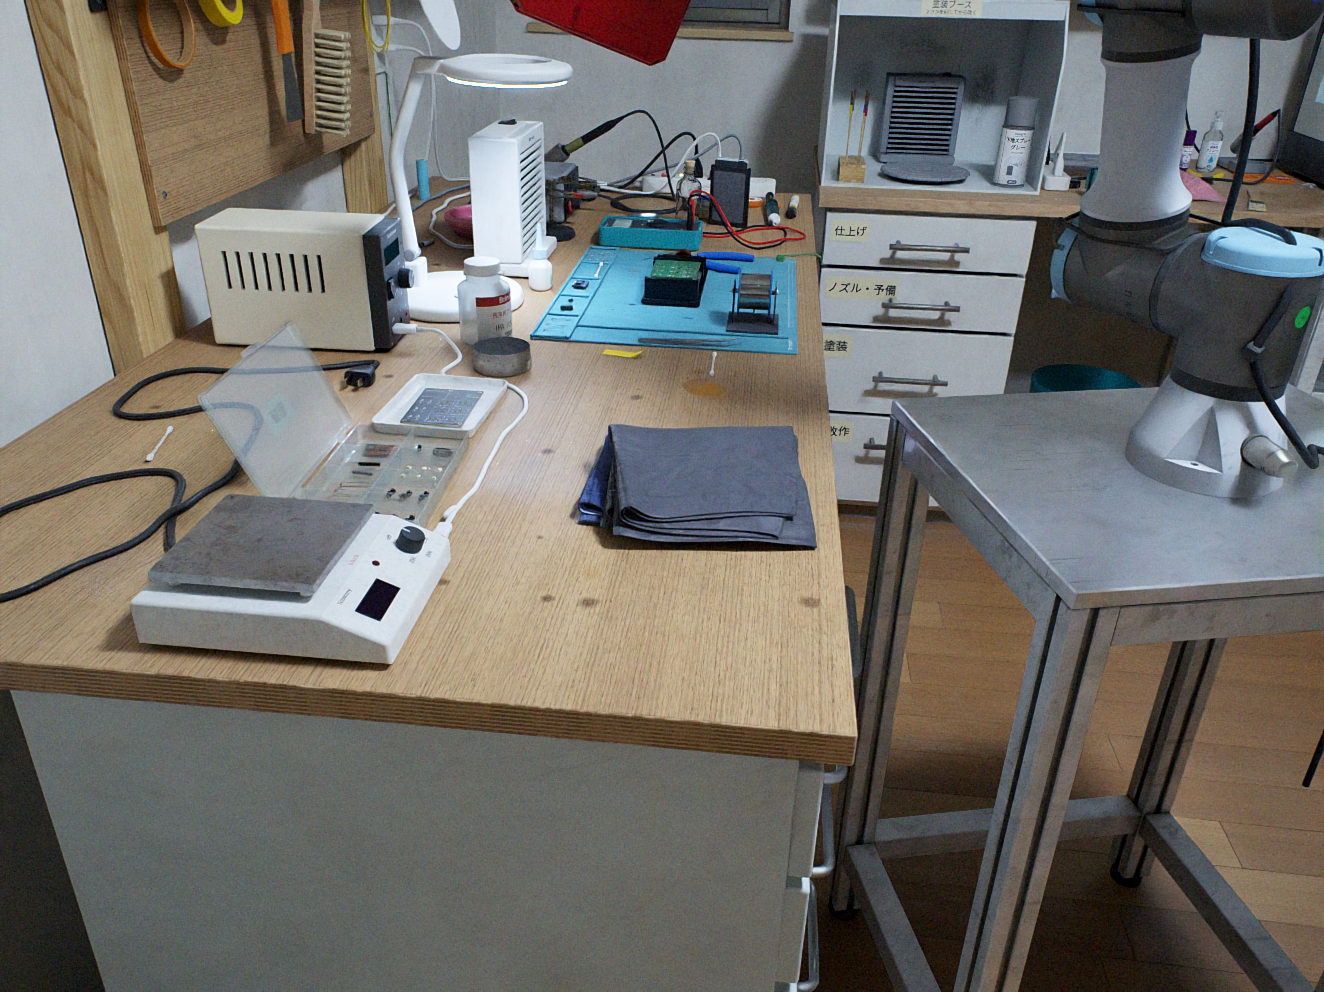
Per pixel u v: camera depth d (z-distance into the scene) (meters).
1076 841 1.530
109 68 1.018
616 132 2.584
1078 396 1.103
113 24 1.014
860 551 2.248
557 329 1.206
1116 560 0.805
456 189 1.870
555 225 1.584
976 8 1.964
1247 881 1.475
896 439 1.092
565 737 0.624
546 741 0.646
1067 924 1.400
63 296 1.034
